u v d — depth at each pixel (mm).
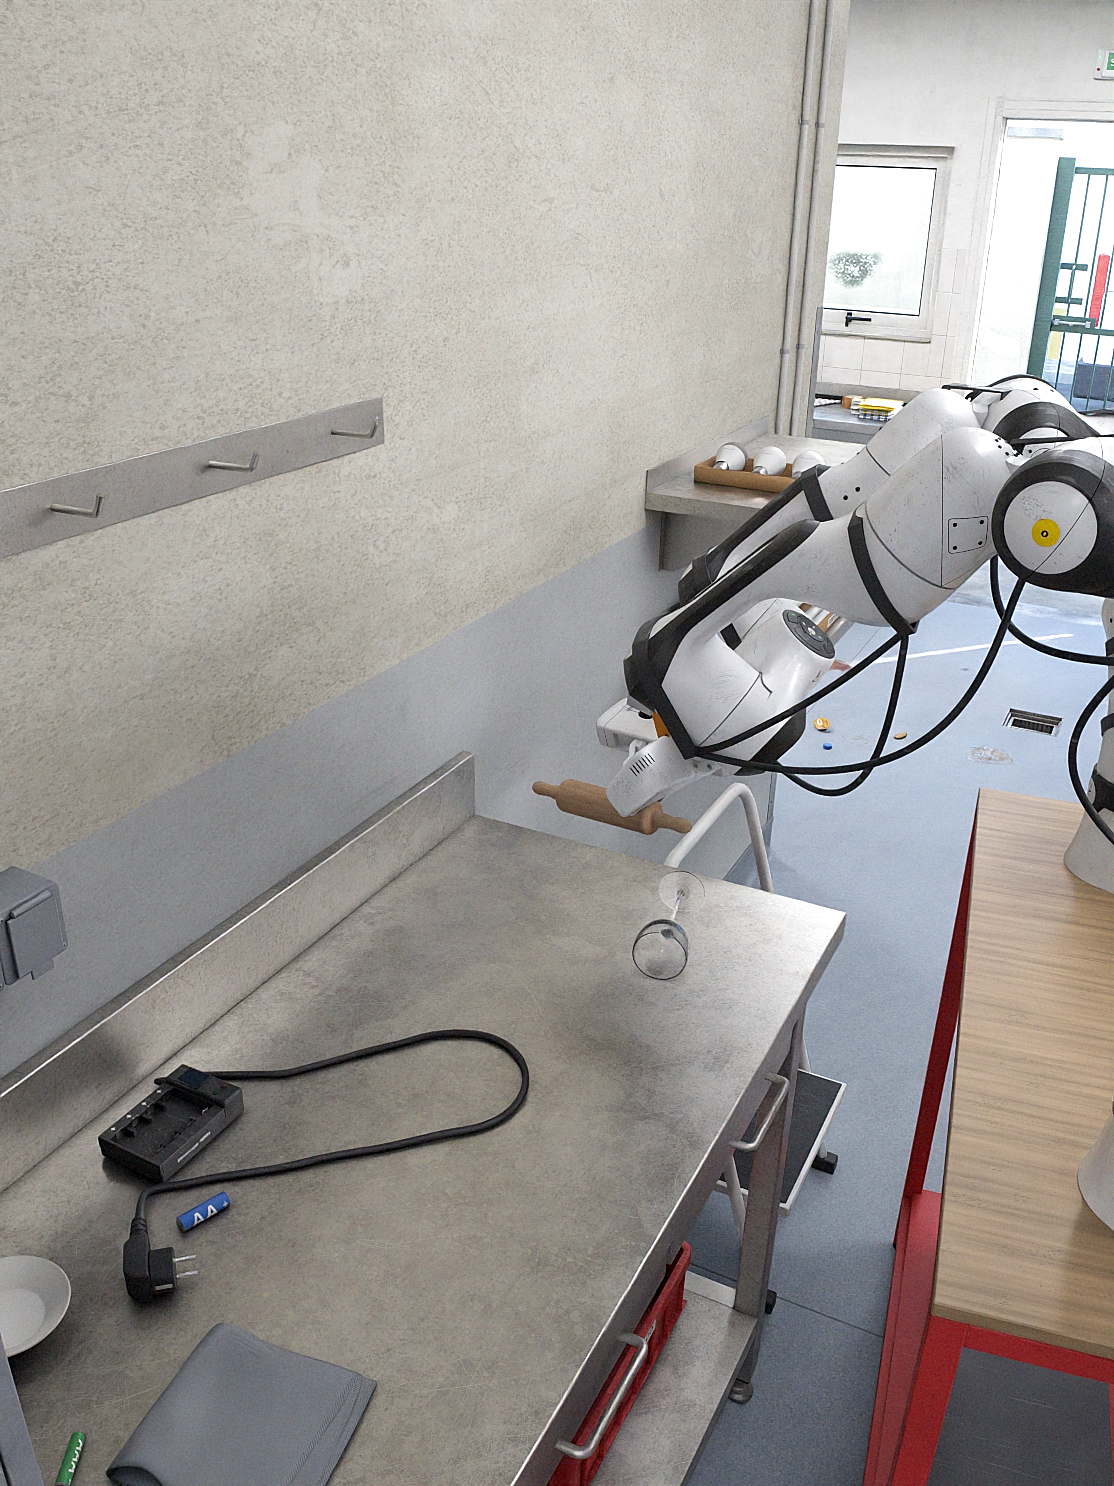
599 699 2236
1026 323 7534
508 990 1447
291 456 1327
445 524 1643
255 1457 891
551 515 1914
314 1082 1292
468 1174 1177
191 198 1123
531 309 1725
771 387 2745
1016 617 5588
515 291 1676
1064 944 1490
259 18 1147
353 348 1387
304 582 1399
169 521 1189
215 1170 1172
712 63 2099
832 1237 2272
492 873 1688
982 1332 1002
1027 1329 984
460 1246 1096
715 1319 1862
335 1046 1346
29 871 1121
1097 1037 1326
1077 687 4820
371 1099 1270
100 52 997
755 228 2451
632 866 1714
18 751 1082
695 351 2301
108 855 1209
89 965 1216
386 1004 1417
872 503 1046
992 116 4953
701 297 2273
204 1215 1108
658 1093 1289
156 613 1200
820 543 1077
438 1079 1302
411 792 1682
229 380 1221
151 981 1278
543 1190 1161
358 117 1307
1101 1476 1572
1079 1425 1642
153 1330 1003
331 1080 1295
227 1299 1035
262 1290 1045
